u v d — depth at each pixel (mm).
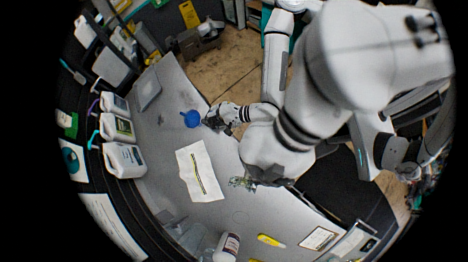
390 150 219
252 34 2041
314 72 68
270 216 330
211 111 397
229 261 119
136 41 758
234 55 1820
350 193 940
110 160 201
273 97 330
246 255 219
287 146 109
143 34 838
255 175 173
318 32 51
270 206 351
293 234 277
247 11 1826
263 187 387
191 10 1416
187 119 451
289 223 308
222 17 2024
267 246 251
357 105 50
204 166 406
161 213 254
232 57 1804
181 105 526
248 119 384
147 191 324
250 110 363
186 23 1529
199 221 303
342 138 781
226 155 440
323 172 1119
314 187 1051
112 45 301
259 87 1580
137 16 820
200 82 1626
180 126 484
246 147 142
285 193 373
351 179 1027
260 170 179
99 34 174
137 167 315
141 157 387
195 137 467
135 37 753
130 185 255
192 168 400
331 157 1186
